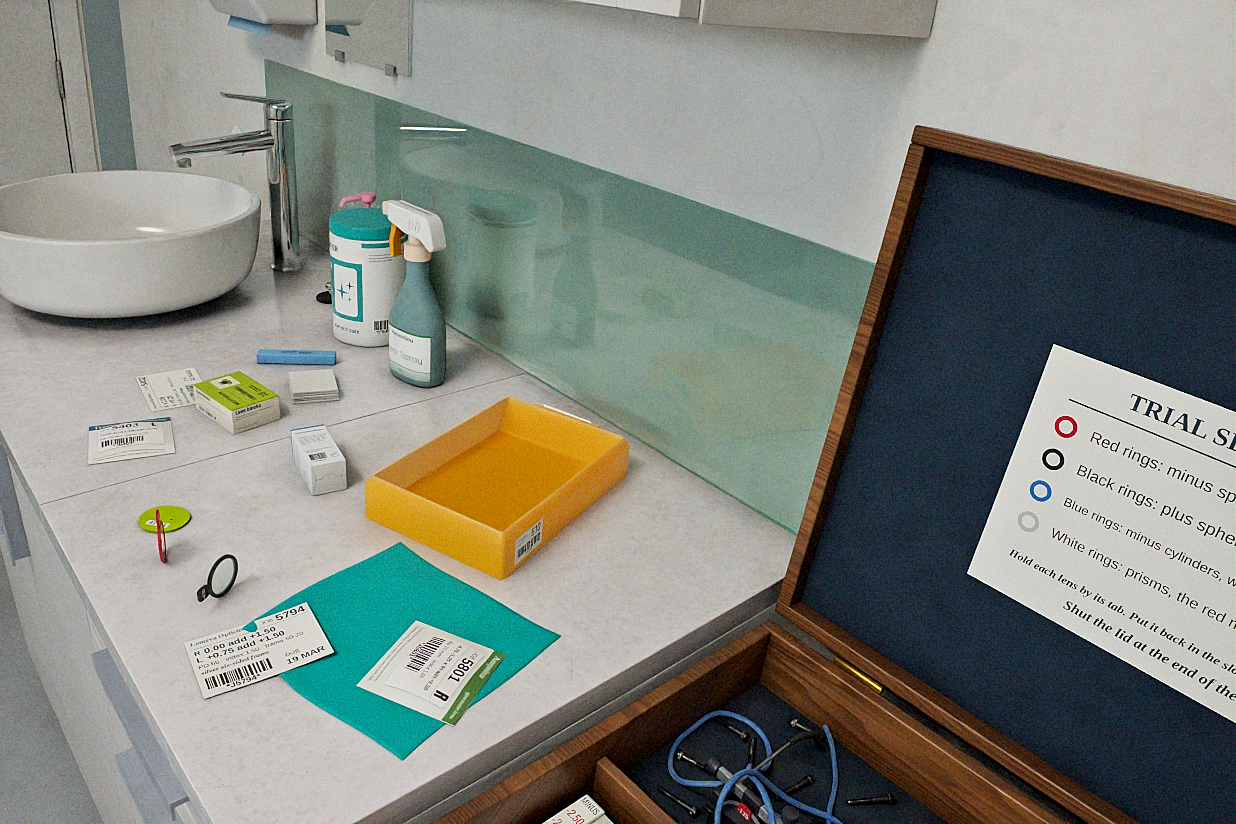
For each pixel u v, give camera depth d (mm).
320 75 1481
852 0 626
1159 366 603
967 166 681
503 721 673
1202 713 611
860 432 783
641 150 978
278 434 1016
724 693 824
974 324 695
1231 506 582
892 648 789
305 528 863
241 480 925
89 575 768
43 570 1146
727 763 774
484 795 644
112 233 1449
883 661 790
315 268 1517
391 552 842
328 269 1519
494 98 1148
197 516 862
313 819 580
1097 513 646
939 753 727
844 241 817
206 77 1858
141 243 1146
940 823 736
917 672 774
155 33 2034
